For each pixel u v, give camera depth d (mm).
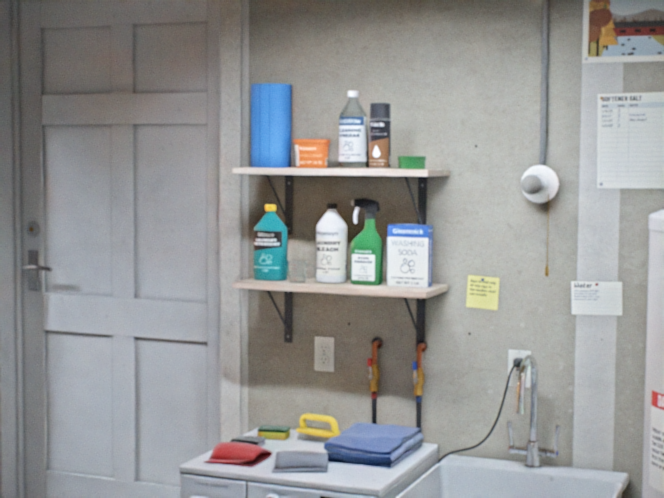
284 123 3676
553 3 3488
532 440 3530
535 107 3529
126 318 4256
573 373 3539
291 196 3844
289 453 3373
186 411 4204
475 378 3655
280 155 3675
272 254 3711
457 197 3638
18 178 4375
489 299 3619
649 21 3387
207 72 4082
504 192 3582
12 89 4340
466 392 3669
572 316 3529
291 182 3841
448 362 3685
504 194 3582
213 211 4094
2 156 4302
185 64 4113
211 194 4092
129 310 4249
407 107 3680
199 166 4119
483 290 3624
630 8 3405
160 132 4168
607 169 3460
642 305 3449
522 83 3539
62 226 4350
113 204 4245
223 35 3890
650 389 3028
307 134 3813
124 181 4221
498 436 3640
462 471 3562
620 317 3475
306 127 3813
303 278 3814
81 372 4361
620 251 3463
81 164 4301
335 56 3759
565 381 3550
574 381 3539
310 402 3873
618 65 3429
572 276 3521
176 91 4133
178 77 4126
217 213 4088
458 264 3651
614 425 3503
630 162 3433
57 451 4425
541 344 3570
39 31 4315
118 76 4202
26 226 4394
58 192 4347
